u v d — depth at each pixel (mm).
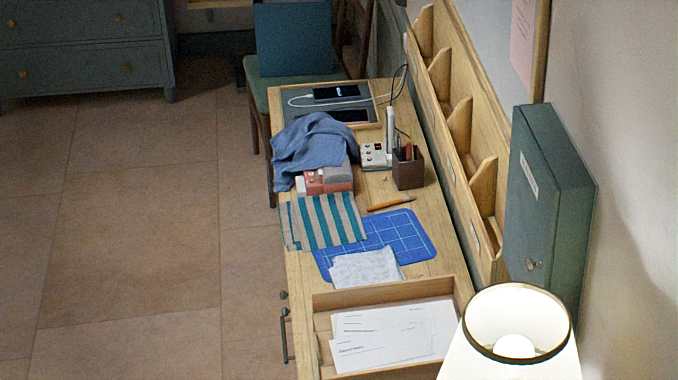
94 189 3950
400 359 2103
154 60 4347
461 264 2493
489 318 1506
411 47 2682
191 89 4617
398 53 3543
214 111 4472
